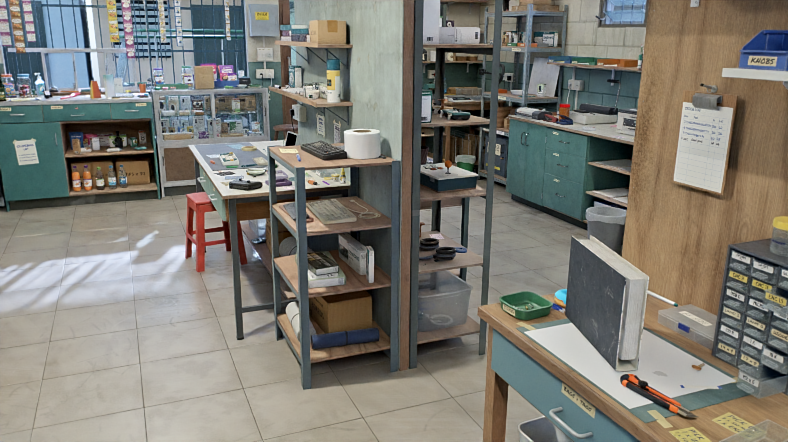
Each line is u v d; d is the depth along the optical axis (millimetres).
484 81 6734
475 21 7447
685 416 1222
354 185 3264
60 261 4385
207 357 3109
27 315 3550
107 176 6003
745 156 1510
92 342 3248
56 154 5593
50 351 3153
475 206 5896
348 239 3104
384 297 3075
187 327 3423
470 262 3029
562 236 5036
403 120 2690
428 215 5586
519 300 1727
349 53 3196
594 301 1462
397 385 2877
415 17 2598
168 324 3456
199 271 4216
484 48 2891
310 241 4249
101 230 5079
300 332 2779
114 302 3730
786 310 1279
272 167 3080
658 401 1248
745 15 1475
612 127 5239
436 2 2663
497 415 1752
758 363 1349
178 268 4276
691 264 1687
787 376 1364
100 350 3167
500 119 6615
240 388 2840
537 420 1781
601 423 1302
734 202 1550
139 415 2634
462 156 6984
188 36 8646
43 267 4272
